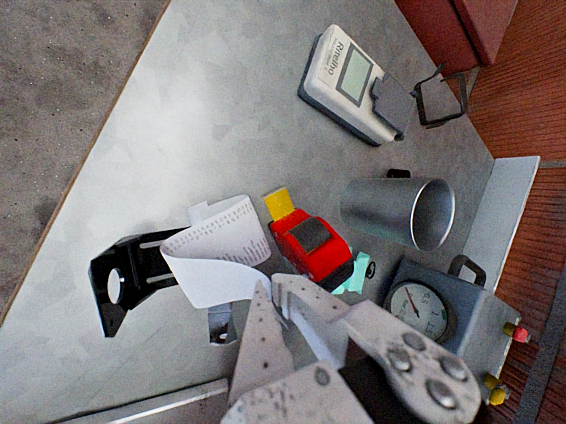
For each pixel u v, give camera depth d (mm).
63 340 134
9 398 125
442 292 225
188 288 146
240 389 54
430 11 274
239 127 167
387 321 66
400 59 241
